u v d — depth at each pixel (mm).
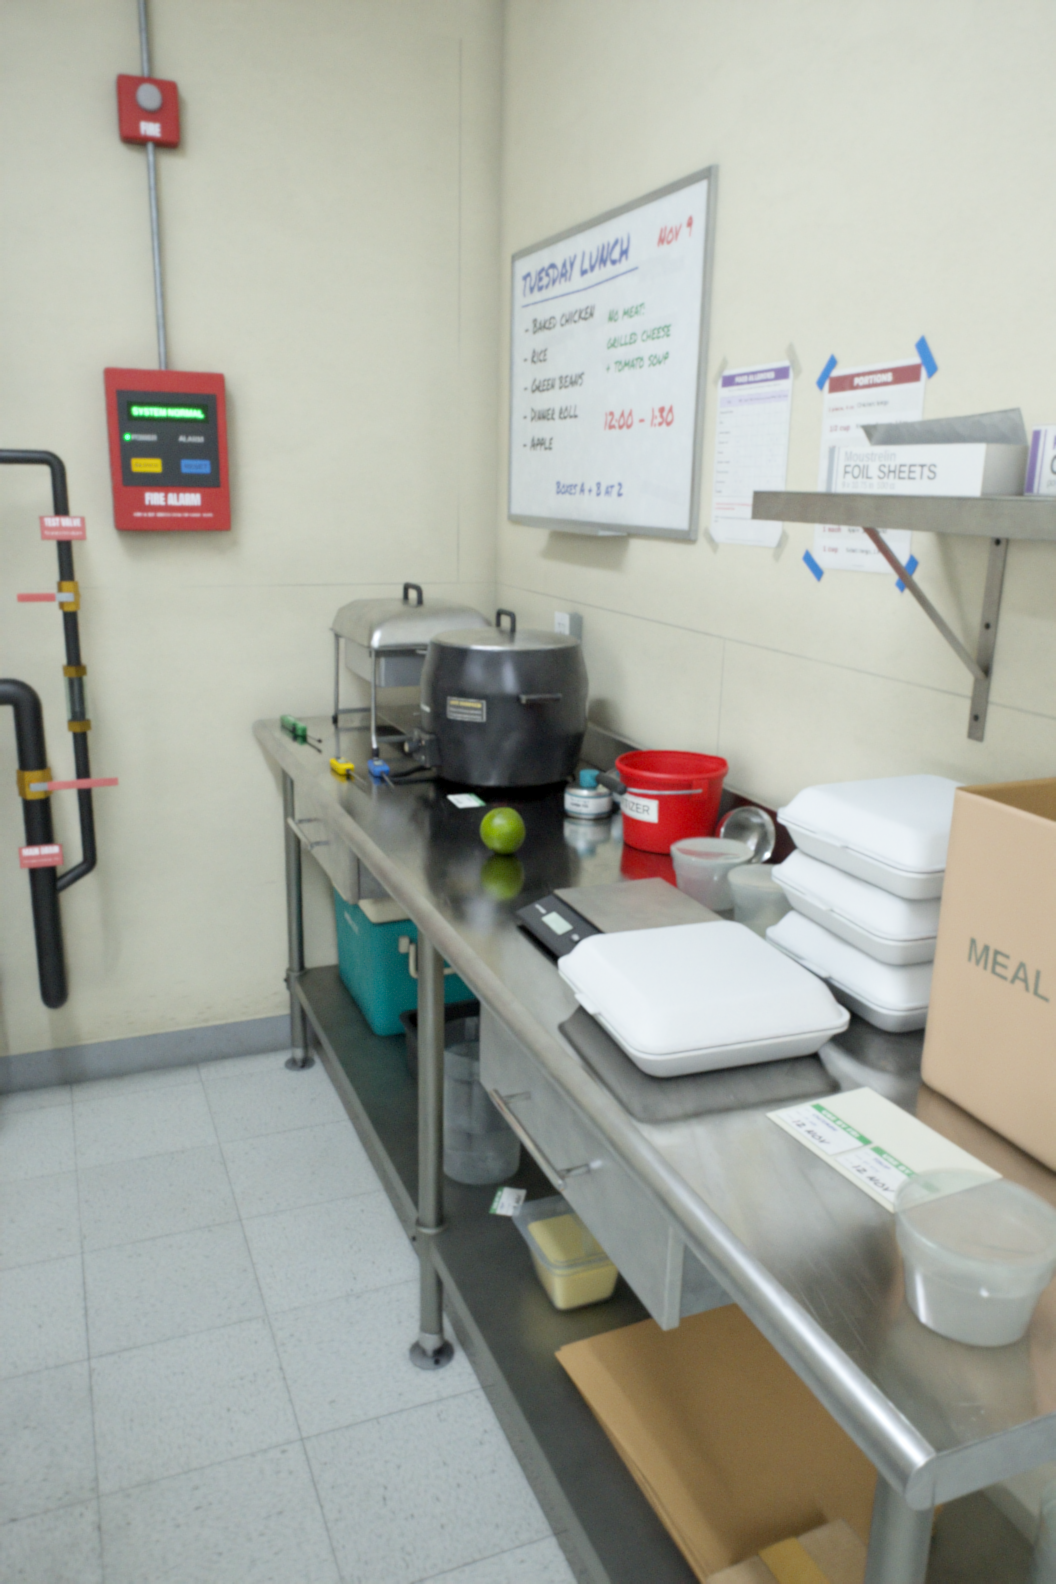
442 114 2682
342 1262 2277
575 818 2071
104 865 2819
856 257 1621
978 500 1074
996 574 1426
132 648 2718
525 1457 1832
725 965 1255
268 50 2517
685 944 1310
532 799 2188
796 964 1262
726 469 1967
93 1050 2920
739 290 1890
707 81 1926
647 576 2254
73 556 2622
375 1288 2206
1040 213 1326
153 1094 2877
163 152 2490
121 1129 2722
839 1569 1229
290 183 2598
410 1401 1938
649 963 1256
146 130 2425
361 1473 1796
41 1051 2871
